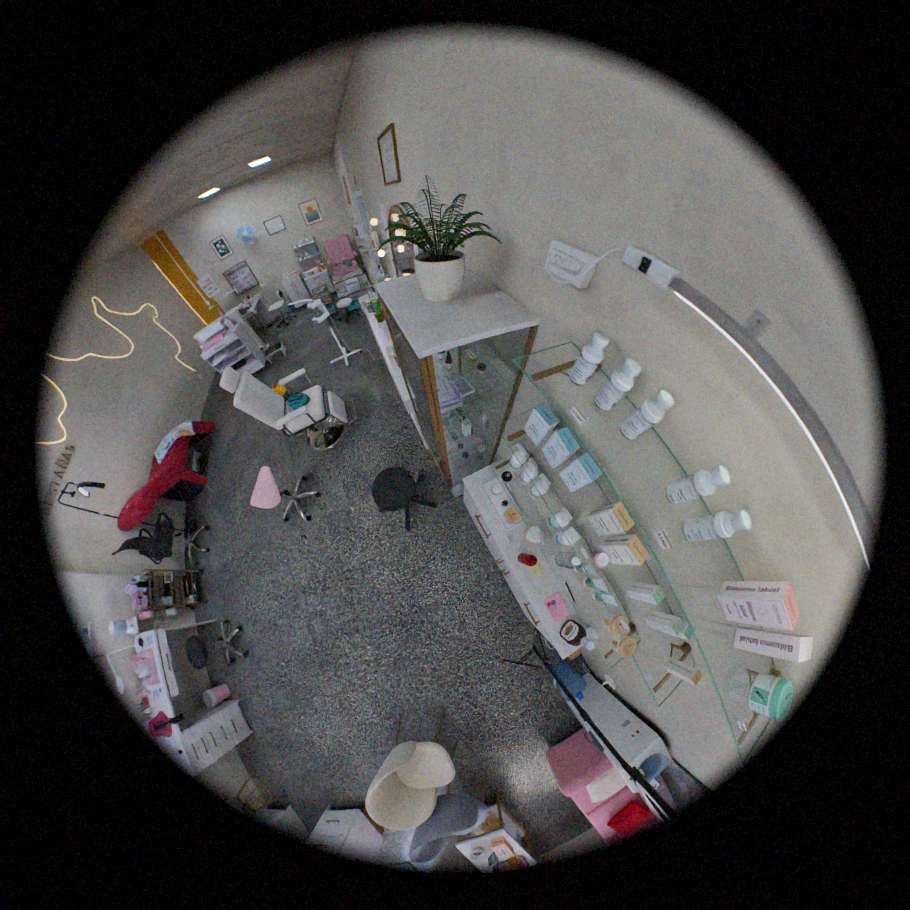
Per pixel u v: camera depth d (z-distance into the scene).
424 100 0.243
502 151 0.262
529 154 0.230
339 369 2.818
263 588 1.504
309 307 1.939
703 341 0.202
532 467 0.595
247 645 1.193
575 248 0.295
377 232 1.575
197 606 1.251
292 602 1.484
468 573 1.702
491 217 0.439
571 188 0.230
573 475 0.535
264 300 3.325
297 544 1.748
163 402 1.731
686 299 0.135
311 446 2.227
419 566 1.724
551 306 0.462
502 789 0.671
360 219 2.000
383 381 2.677
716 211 0.091
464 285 0.608
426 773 0.599
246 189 1.481
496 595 1.612
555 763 0.650
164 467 1.330
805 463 0.101
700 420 0.254
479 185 0.387
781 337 0.098
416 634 1.451
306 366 2.897
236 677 0.987
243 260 2.469
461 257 0.449
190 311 2.341
